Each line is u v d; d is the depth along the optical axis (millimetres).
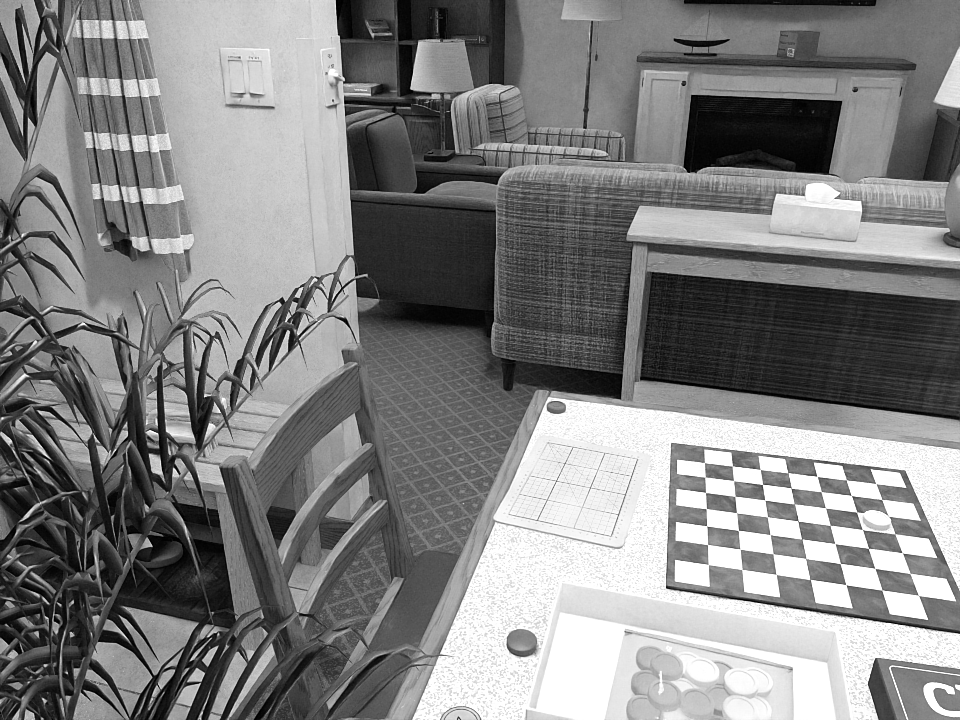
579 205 2588
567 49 5410
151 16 1716
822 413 2524
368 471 1334
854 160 4859
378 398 2996
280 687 635
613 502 1110
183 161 1839
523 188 2622
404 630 1253
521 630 878
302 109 1705
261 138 1762
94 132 1774
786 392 2726
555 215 2626
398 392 3041
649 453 1234
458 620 906
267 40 1667
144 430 741
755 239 2184
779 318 2602
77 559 761
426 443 2704
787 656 856
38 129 695
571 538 1040
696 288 2627
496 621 905
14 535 650
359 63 5825
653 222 2334
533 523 1065
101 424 950
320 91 1692
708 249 2216
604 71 5402
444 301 3450
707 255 2224
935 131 4983
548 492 1131
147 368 918
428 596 1325
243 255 1898
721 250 2208
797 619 911
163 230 1829
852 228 2159
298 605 1993
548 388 3081
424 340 3489
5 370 458
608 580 969
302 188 1784
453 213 3273
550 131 4946
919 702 761
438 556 1426
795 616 916
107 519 754
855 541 1032
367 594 2031
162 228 1827
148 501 716
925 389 2590
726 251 2205
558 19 5349
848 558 1001
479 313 3782
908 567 986
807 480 1159
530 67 5523
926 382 2581
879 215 2359
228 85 1726
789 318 2593
